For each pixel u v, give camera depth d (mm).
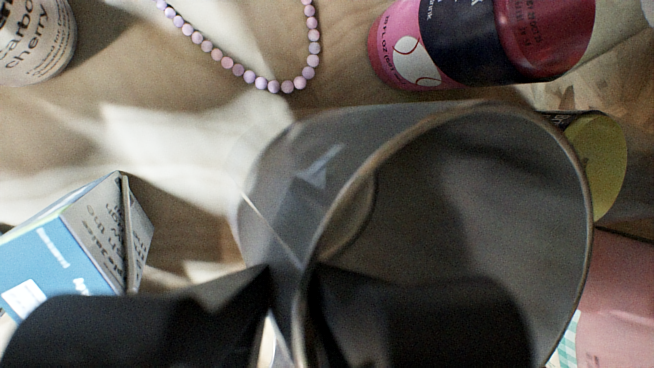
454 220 197
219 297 68
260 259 117
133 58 214
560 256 138
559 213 134
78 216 131
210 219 253
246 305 80
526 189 145
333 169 93
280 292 93
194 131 237
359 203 278
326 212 82
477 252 180
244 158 191
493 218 170
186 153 238
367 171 83
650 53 339
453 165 182
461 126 141
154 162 231
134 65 215
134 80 216
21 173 202
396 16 227
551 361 274
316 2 251
